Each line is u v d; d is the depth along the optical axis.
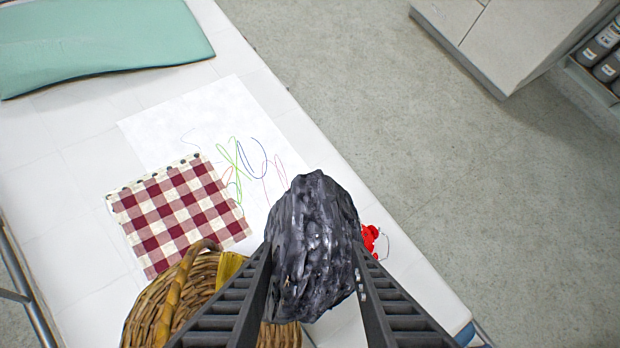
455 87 2.235
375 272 0.132
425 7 2.257
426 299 0.753
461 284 1.670
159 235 0.712
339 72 2.118
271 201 0.789
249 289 0.117
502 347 1.575
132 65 0.836
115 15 0.916
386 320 0.099
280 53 2.102
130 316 0.482
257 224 0.760
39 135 0.762
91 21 0.893
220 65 0.930
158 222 0.723
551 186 2.022
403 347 0.092
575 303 1.730
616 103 2.084
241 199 0.779
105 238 0.695
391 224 0.814
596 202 2.029
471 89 2.252
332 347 0.681
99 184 0.739
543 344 1.613
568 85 2.349
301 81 2.037
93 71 0.801
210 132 0.838
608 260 1.872
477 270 1.716
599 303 1.753
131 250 0.693
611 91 2.027
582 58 2.064
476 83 2.284
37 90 0.807
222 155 0.817
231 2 2.215
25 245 0.664
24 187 0.708
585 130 2.271
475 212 1.857
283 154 0.846
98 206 0.719
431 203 1.834
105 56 0.815
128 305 0.652
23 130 0.761
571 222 1.937
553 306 1.703
